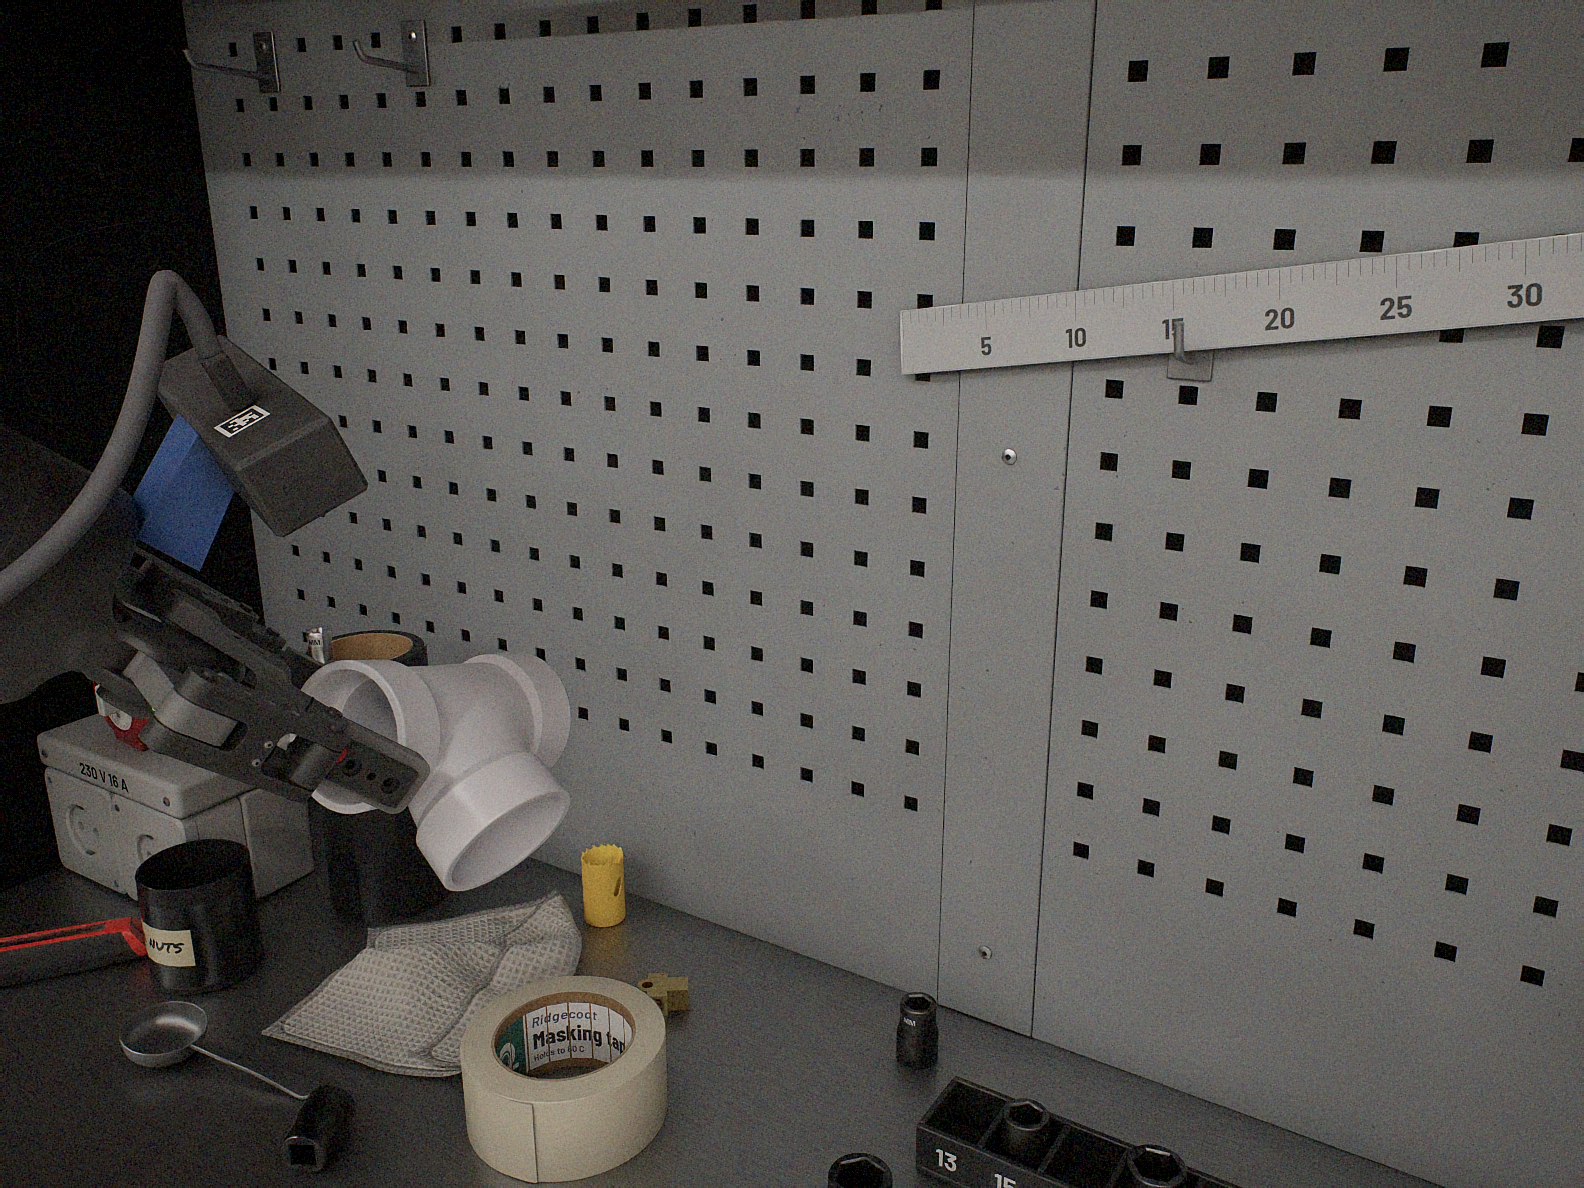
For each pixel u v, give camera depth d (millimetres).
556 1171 689
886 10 687
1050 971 786
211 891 834
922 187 702
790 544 808
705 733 886
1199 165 624
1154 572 687
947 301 711
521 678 539
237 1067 767
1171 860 725
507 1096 681
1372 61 575
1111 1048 777
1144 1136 724
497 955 875
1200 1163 705
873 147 711
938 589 760
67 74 917
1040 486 708
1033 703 744
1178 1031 750
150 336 369
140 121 965
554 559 920
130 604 404
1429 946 661
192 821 901
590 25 823
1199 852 715
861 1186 659
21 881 981
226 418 397
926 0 676
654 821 933
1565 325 562
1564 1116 647
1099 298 661
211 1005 838
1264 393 663
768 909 896
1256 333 621
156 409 1010
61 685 982
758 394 792
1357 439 618
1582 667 592
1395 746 645
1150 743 745
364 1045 794
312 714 427
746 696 858
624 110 791
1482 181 565
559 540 913
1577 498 576
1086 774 739
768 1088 761
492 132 851
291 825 969
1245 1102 739
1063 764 745
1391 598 628
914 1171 699
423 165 929
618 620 942
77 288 945
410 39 862
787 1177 694
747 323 783
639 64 777
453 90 859
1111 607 705
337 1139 708
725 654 859
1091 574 707
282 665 428
